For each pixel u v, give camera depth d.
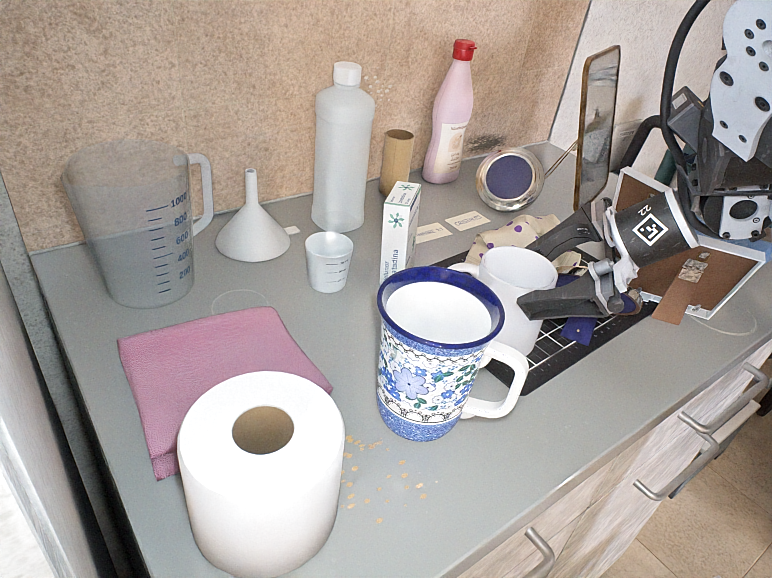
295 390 0.396
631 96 1.261
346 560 0.399
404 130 0.837
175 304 0.603
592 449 0.505
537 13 0.921
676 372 0.604
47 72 0.558
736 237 0.454
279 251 0.697
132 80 0.609
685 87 0.435
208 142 0.701
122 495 0.421
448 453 0.484
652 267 0.660
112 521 1.005
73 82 0.577
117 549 1.056
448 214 0.838
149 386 0.493
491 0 0.848
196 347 0.537
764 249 0.822
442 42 0.836
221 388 0.390
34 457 0.214
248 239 0.678
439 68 0.860
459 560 0.409
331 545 0.407
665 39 1.216
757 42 0.275
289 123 0.755
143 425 0.460
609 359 0.609
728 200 0.438
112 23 0.568
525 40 0.939
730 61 0.301
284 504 0.331
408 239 0.630
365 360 0.566
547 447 0.502
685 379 0.596
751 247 0.830
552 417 0.531
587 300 0.499
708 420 0.901
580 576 1.030
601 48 1.098
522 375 0.424
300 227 0.761
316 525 0.371
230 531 0.344
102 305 0.589
